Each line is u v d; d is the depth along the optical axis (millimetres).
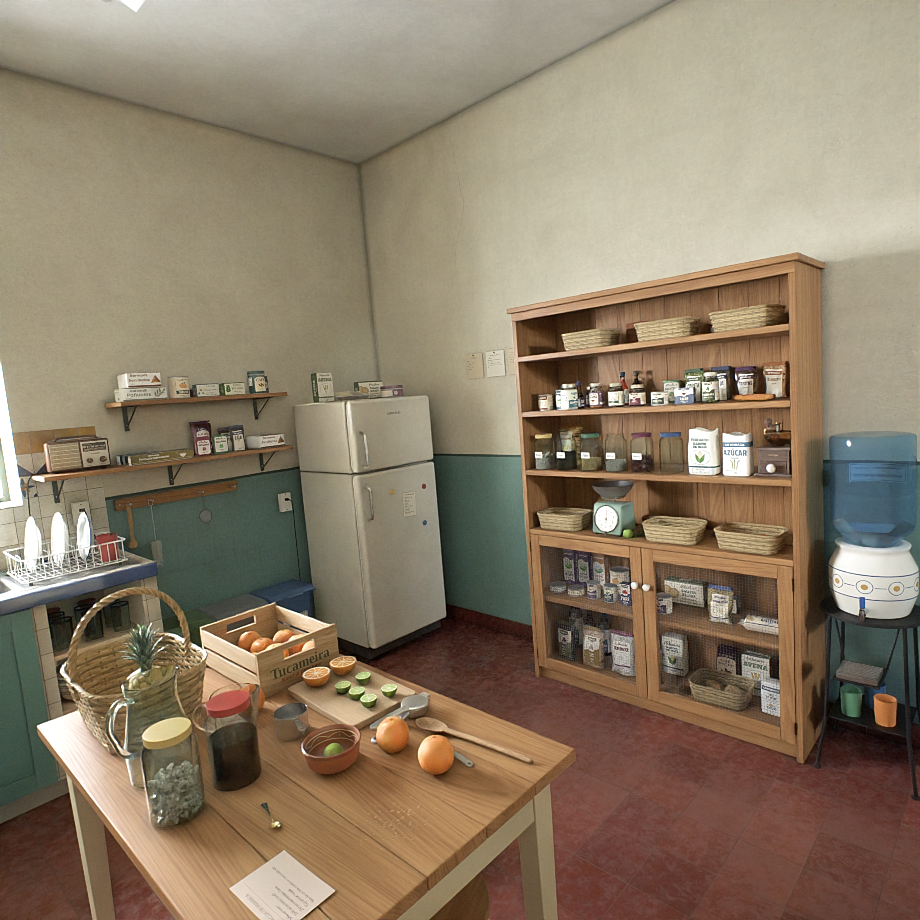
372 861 1048
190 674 1493
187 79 3008
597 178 3046
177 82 3028
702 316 2760
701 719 2686
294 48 2818
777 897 1792
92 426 3087
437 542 3913
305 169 3952
